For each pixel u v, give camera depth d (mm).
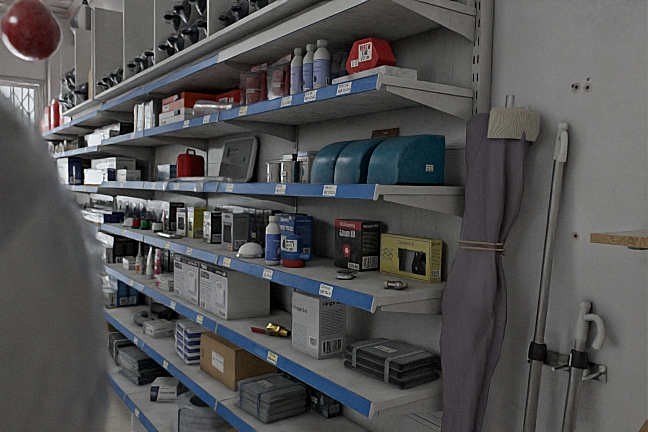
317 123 2301
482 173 1488
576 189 1424
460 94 1588
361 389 1570
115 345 3595
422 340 1819
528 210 1540
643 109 1287
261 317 2401
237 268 2106
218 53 2221
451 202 1597
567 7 1436
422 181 1546
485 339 1437
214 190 2269
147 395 3065
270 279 1895
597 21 1372
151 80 3043
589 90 1391
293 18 1753
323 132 2266
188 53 2412
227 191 2166
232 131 2773
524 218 1551
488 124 1492
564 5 1443
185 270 2727
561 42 1451
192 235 2952
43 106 6468
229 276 2331
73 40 6433
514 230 1579
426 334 1804
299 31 1795
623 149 1325
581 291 1417
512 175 1441
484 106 1622
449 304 1517
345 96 1634
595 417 1393
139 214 4303
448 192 1582
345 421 2122
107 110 3838
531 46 1524
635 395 1313
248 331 2169
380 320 1992
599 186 1374
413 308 1536
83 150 4253
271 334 2094
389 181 1501
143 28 3242
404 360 1610
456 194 1601
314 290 1676
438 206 1569
